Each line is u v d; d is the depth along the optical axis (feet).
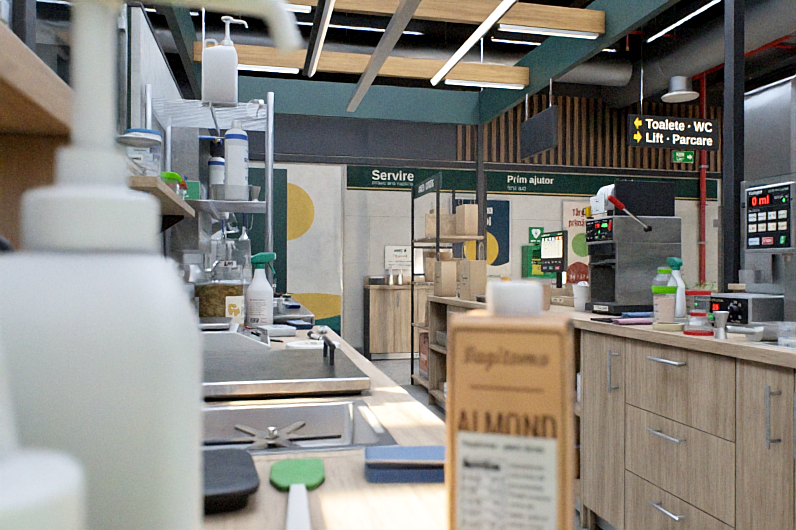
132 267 0.702
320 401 3.340
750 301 7.200
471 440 1.199
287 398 3.451
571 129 28.817
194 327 0.774
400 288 25.452
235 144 7.888
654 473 7.383
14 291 0.654
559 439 1.152
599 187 29.118
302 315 9.675
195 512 0.713
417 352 25.842
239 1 0.807
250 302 7.493
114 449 0.663
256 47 15.292
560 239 13.463
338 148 26.431
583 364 9.014
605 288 10.588
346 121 26.506
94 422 0.658
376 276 26.205
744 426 6.018
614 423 8.217
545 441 1.158
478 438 1.195
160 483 0.677
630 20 12.252
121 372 0.665
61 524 0.449
